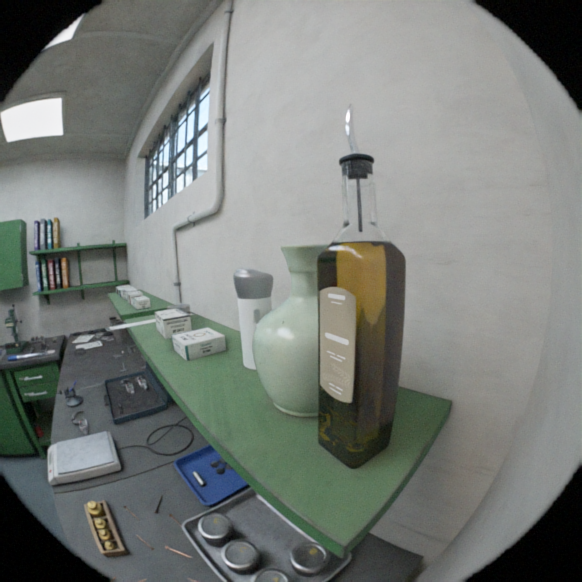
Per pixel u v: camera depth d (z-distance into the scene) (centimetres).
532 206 18.4
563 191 11.0
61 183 165.4
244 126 53.1
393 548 32.3
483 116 20.0
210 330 54.1
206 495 50.5
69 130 128.2
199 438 74.2
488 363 23.9
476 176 22.6
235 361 45.1
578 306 8.9
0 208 123.0
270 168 48.1
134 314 88.4
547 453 7.5
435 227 27.5
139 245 154.9
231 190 59.7
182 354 46.7
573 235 9.9
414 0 18.6
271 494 17.1
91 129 139.8
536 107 11.6
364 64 29.2
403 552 30.5
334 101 34.7
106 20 44.9
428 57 22.1
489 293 23.5
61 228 172.2
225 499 50.0
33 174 142.9
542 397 13.9
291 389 25.7
